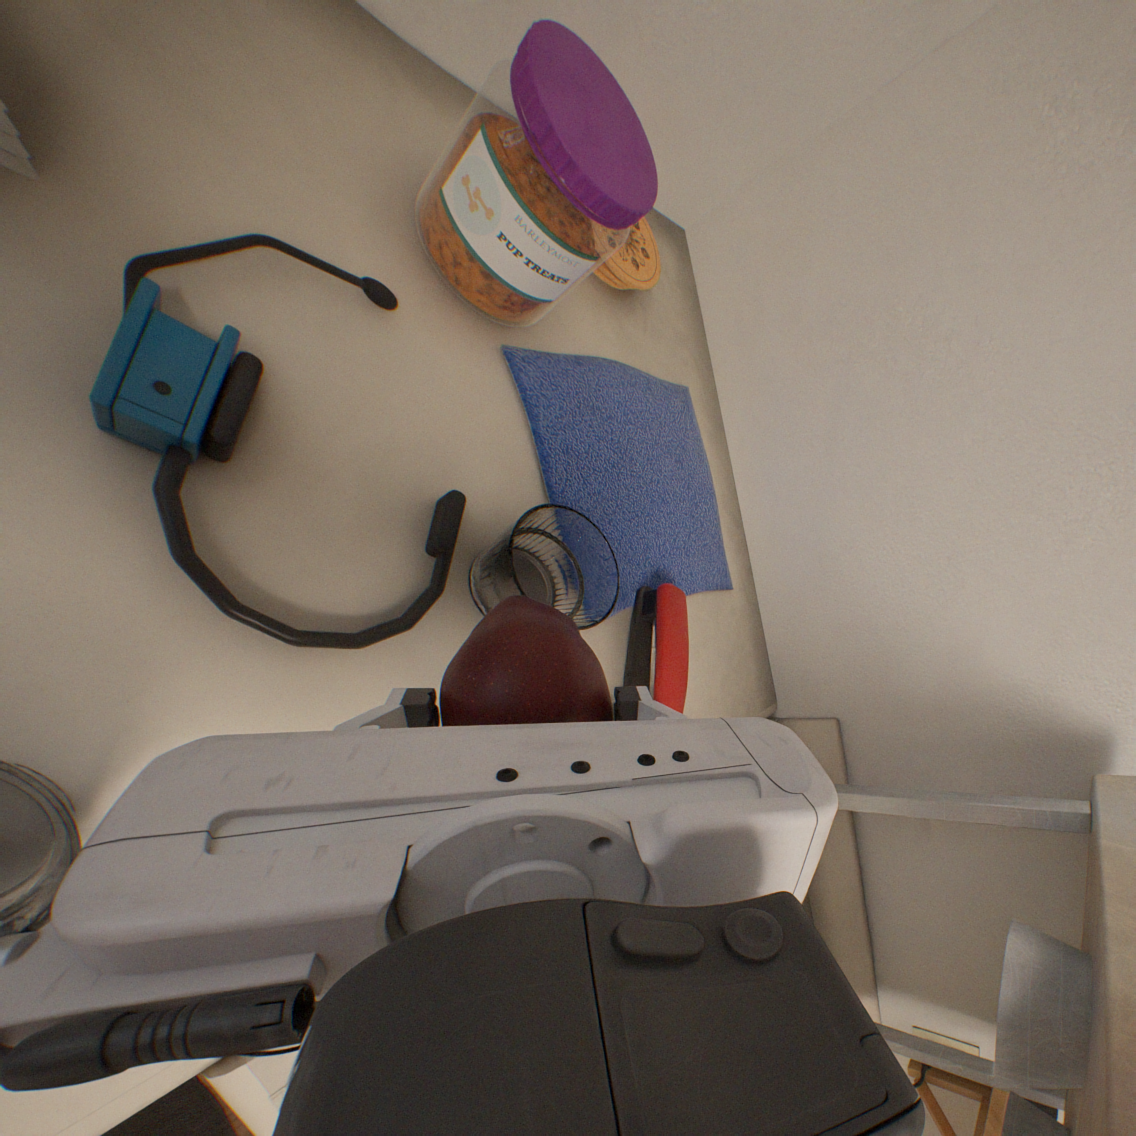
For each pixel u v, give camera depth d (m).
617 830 0.118
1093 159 0.321
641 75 0.326
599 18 0.282
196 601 0.217
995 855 0.601
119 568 0.192
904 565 0.534
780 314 0.500
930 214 0.393
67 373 0.175
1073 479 0.418
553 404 0.383
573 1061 0.057
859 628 0.591
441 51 0.280
